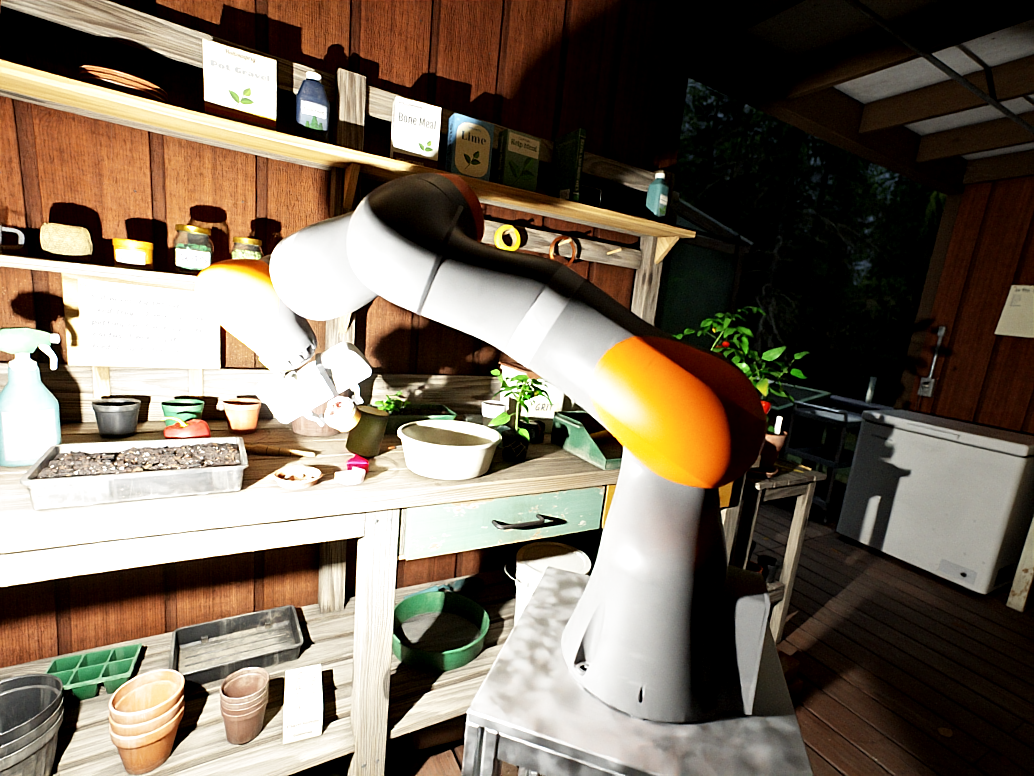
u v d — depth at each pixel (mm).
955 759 1603
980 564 2615
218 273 792
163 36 1147
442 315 612
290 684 1204
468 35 1528
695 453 539
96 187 1189
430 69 1505
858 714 1738
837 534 3300
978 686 1960
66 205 1171
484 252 591
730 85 2100
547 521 1255
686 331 2081
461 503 1122
